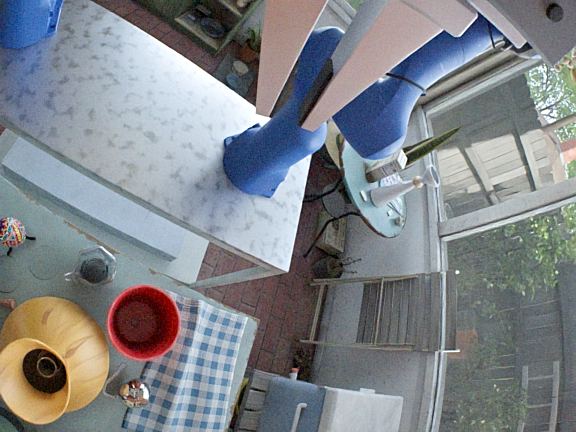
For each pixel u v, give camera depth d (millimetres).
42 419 152
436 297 1241
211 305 514
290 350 1604
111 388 352
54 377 246
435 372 1071
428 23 68
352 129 434
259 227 664
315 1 68
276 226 699
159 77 594
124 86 528
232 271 1524
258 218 670
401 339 1231
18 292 303
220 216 604
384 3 67
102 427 316
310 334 1738
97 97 482
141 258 1027
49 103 410
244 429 906
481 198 1387
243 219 641
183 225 567
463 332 1113
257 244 646
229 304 1450
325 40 390
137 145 520
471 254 1286
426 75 376
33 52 391
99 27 510
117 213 921
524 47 266
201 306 483
